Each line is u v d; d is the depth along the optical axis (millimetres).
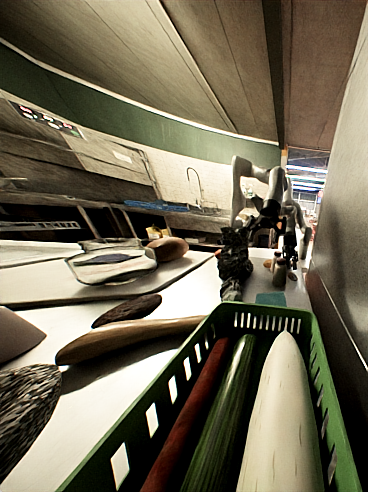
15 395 142
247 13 1082
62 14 1549
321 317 436
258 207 434
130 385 207
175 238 501
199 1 1112
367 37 401
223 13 1114
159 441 168
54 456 177
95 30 1542
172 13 1209
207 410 182
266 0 950
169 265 471
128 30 1422
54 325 293
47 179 2146
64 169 2232
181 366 174
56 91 2293
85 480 125
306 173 4777
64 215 2115
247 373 181
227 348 213
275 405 138
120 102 2279
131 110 2295
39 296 341
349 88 451
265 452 122
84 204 1918
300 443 126
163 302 329
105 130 2389
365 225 250
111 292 344
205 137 2343
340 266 334
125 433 138
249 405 185
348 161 361
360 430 249
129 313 287
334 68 1242
